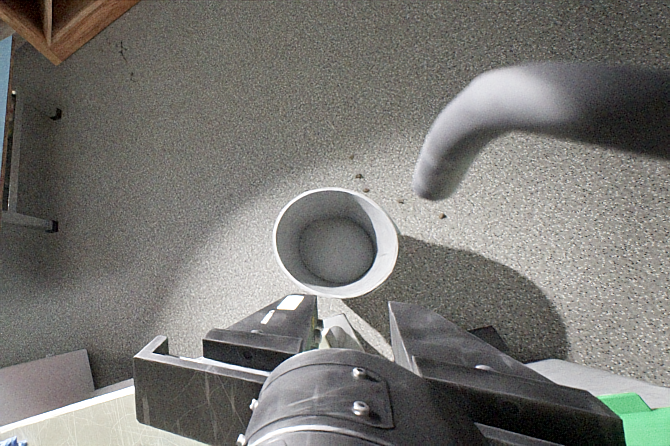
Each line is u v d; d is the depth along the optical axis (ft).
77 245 5.418
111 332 4.774
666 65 3.013
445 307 3.221
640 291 2.779
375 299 3.473
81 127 5.999
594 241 2.930
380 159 3.746
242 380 0.387
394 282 3.435
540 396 0.312
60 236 5.627
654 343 2.701
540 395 0.314
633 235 2.856
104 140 5.678
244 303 4.048
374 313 3.450
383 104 3.863
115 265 5.004
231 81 4.835
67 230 5.588
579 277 2.917
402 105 3.774
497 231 3.187
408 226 3.490
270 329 0.509
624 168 2.960
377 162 3.753
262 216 4.191
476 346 0.435
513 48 3.465
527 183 3.178
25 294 5.683
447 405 0.289
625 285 2.814
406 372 0.309
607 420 0.291
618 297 2.814
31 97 5.745
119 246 5.049
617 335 2.775
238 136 4.588
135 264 4.853
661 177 2.871
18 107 5.451
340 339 2.480
